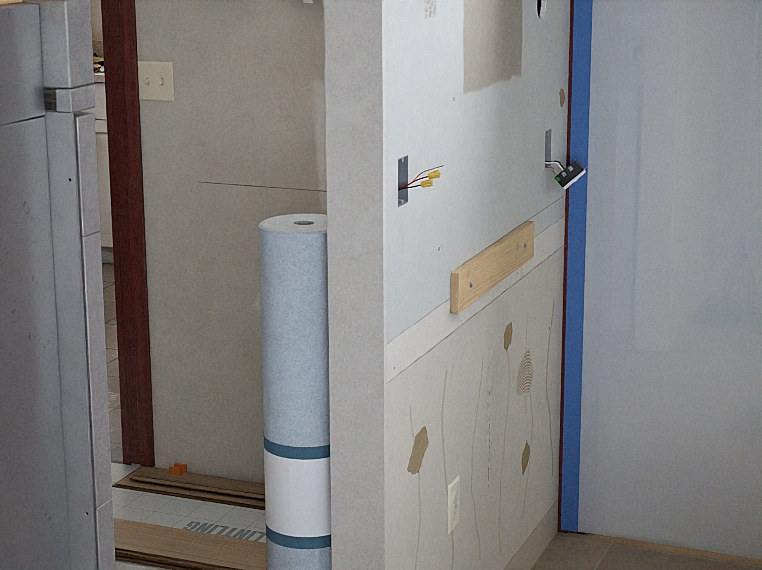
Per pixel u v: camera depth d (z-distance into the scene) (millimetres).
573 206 4154
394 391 3087
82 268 1773
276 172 4485
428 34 3090
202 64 4494
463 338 3462
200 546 3875
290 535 3215
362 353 3032
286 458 3177
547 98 3918
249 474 4754
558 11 3941
